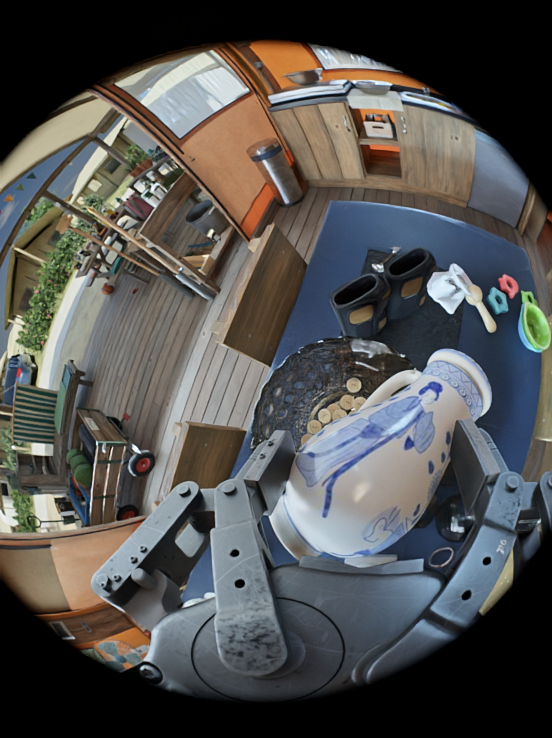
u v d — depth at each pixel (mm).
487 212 781
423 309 420
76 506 1422
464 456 58
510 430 266
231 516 60
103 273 2386
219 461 632
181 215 2546
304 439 301
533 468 489
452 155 560
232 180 1304
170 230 2552
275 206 1763
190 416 1650
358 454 80
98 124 1100
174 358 1865
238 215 1507
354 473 76
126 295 2646
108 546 1196
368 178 1260
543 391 256
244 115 1012
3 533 423
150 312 2220
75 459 1403
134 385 2079
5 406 1815
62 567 770
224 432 621
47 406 2476
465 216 933
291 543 85
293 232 1595
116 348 2436
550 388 224
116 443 1398
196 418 1620
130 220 3767
